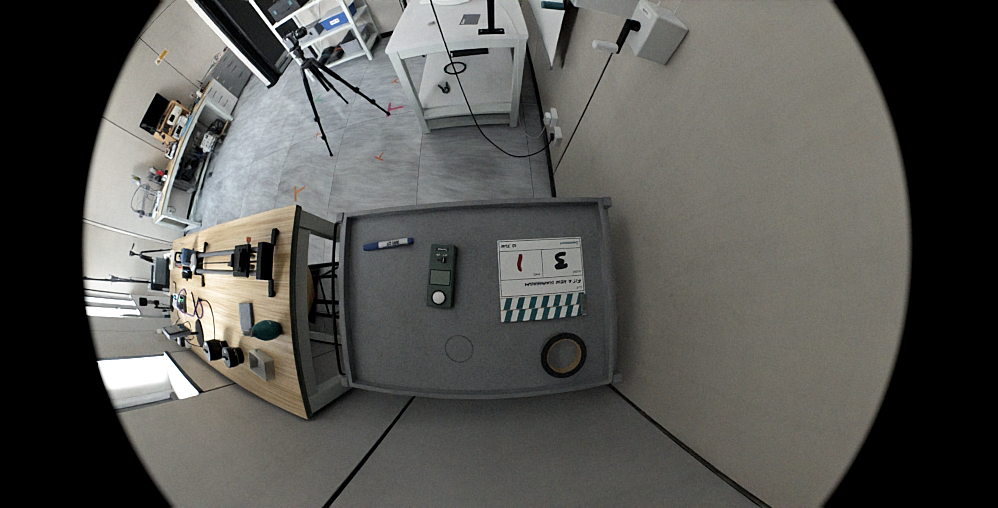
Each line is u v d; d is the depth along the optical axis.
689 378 0.311
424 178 1.430
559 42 0.869
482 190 1.415
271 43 1.287
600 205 0.520
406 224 0.538
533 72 1.517
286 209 0.464
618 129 0.569
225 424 0.186
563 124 1.059
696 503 0.114
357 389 0.657
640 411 0.469
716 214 0.275
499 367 0.486
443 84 1.313
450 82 1.315
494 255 0.526
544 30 0.826
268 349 0.401
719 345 0.253
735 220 0.233
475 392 0.464
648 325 0.487
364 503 0.189
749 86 0.142
